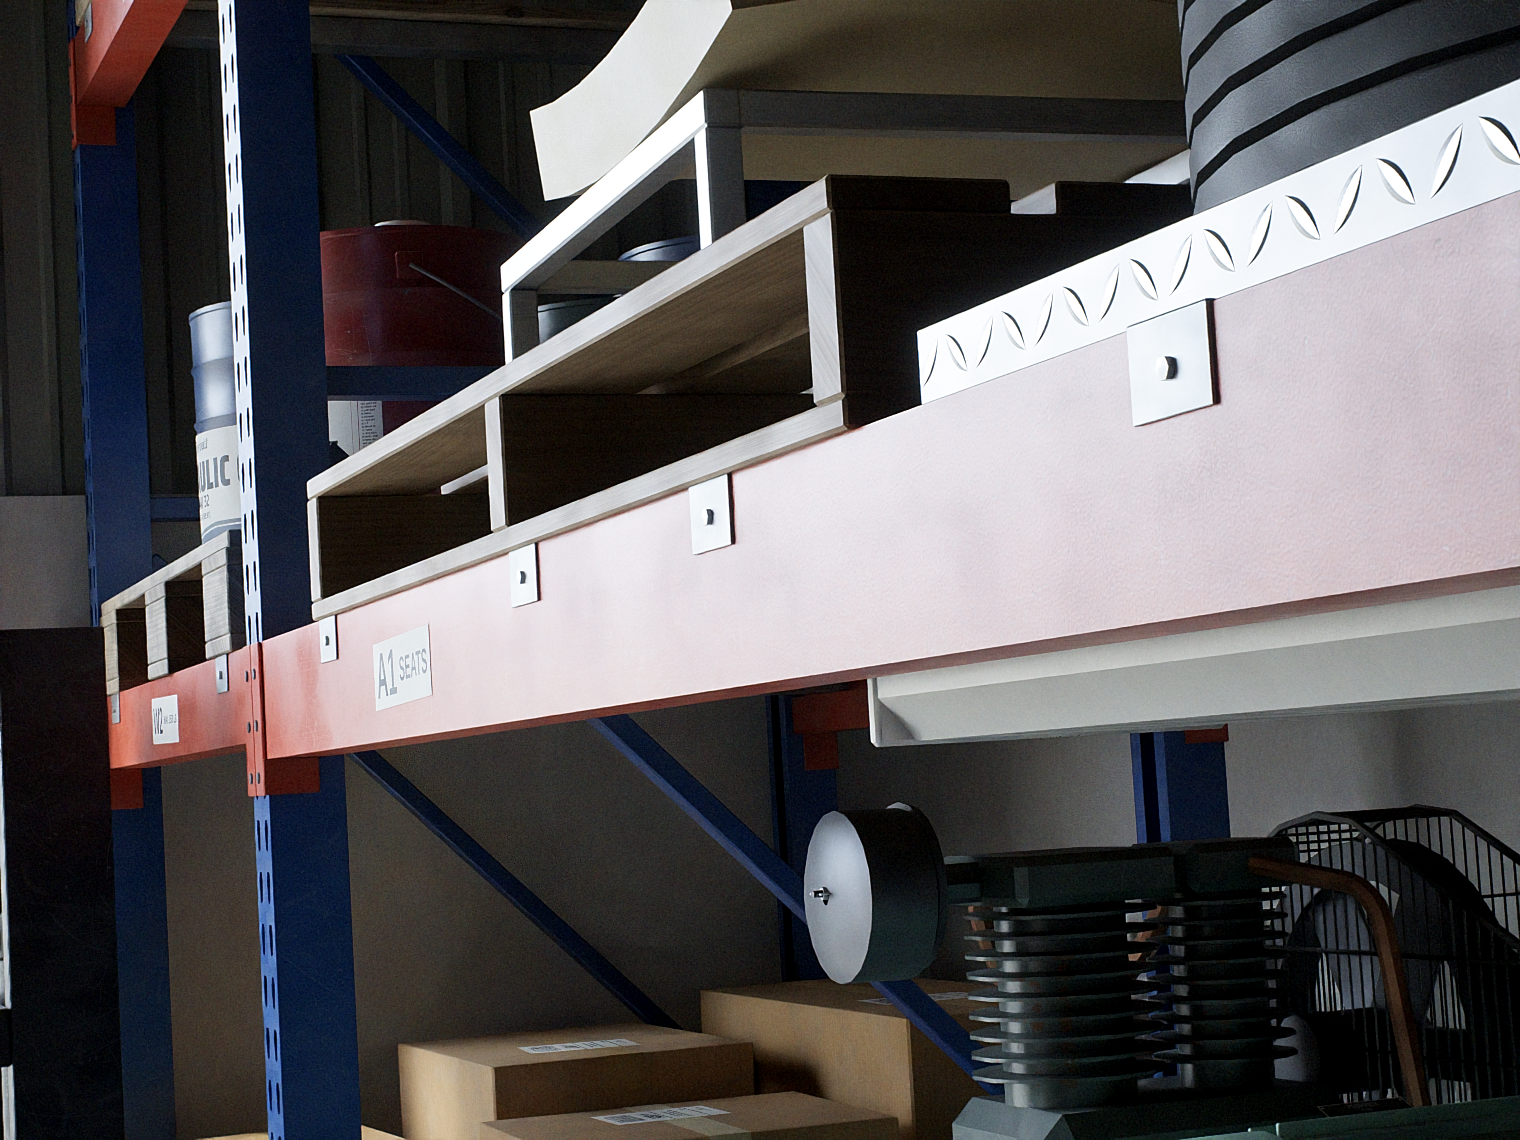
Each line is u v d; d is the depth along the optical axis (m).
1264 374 0.977
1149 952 2.458
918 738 1.522
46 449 3.837
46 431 3.839
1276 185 0.969
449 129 4.076
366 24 3.750
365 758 3.841
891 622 1.282
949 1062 3.178
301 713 2.507
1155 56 1.753
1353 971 2.370
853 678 1.454
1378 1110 1.914
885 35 1.704
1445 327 0.876
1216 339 1.006
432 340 3.019
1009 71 1.787
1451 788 2.964
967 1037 2.924
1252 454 0.985
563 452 1.871
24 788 2.844
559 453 1.870
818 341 1.339
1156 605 1.052
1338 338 0.933
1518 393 0.843
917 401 1.326
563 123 2.041
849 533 1.326
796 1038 3.480
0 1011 2.814
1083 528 1.105
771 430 1.399
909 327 1.328
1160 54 1.750
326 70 4.035
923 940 2.120
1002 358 1.172
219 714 2.888
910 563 1.261
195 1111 3.797
